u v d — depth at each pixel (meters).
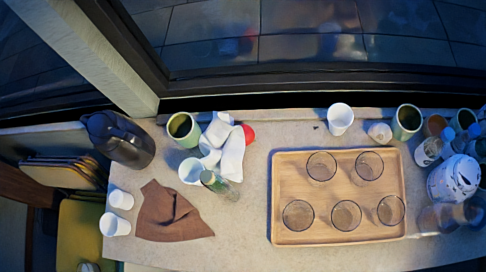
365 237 0.703
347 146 0.798
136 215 0.841
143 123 0.938
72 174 0.962
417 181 0.727
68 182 1.051
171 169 0.868
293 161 0.806
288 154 0.801
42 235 1.857
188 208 0.798
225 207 0.804
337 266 0.700
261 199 0.794
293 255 0.731
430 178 0.696
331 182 0.769
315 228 0.738
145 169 0.884
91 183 1.044
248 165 0.831
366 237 0.703
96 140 0.706
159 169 0.875
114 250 0.816
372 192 0.739
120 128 0.716
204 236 0.784
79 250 1.181
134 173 0.886
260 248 0.752
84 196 1.323
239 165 0.785
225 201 0.810
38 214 1.924
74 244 1.195
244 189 0.811
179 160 0.873
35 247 1.836
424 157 0.669
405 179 0.736
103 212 1.221
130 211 0.848
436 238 0.664
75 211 1.249
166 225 0.793
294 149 0.823
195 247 0.782
